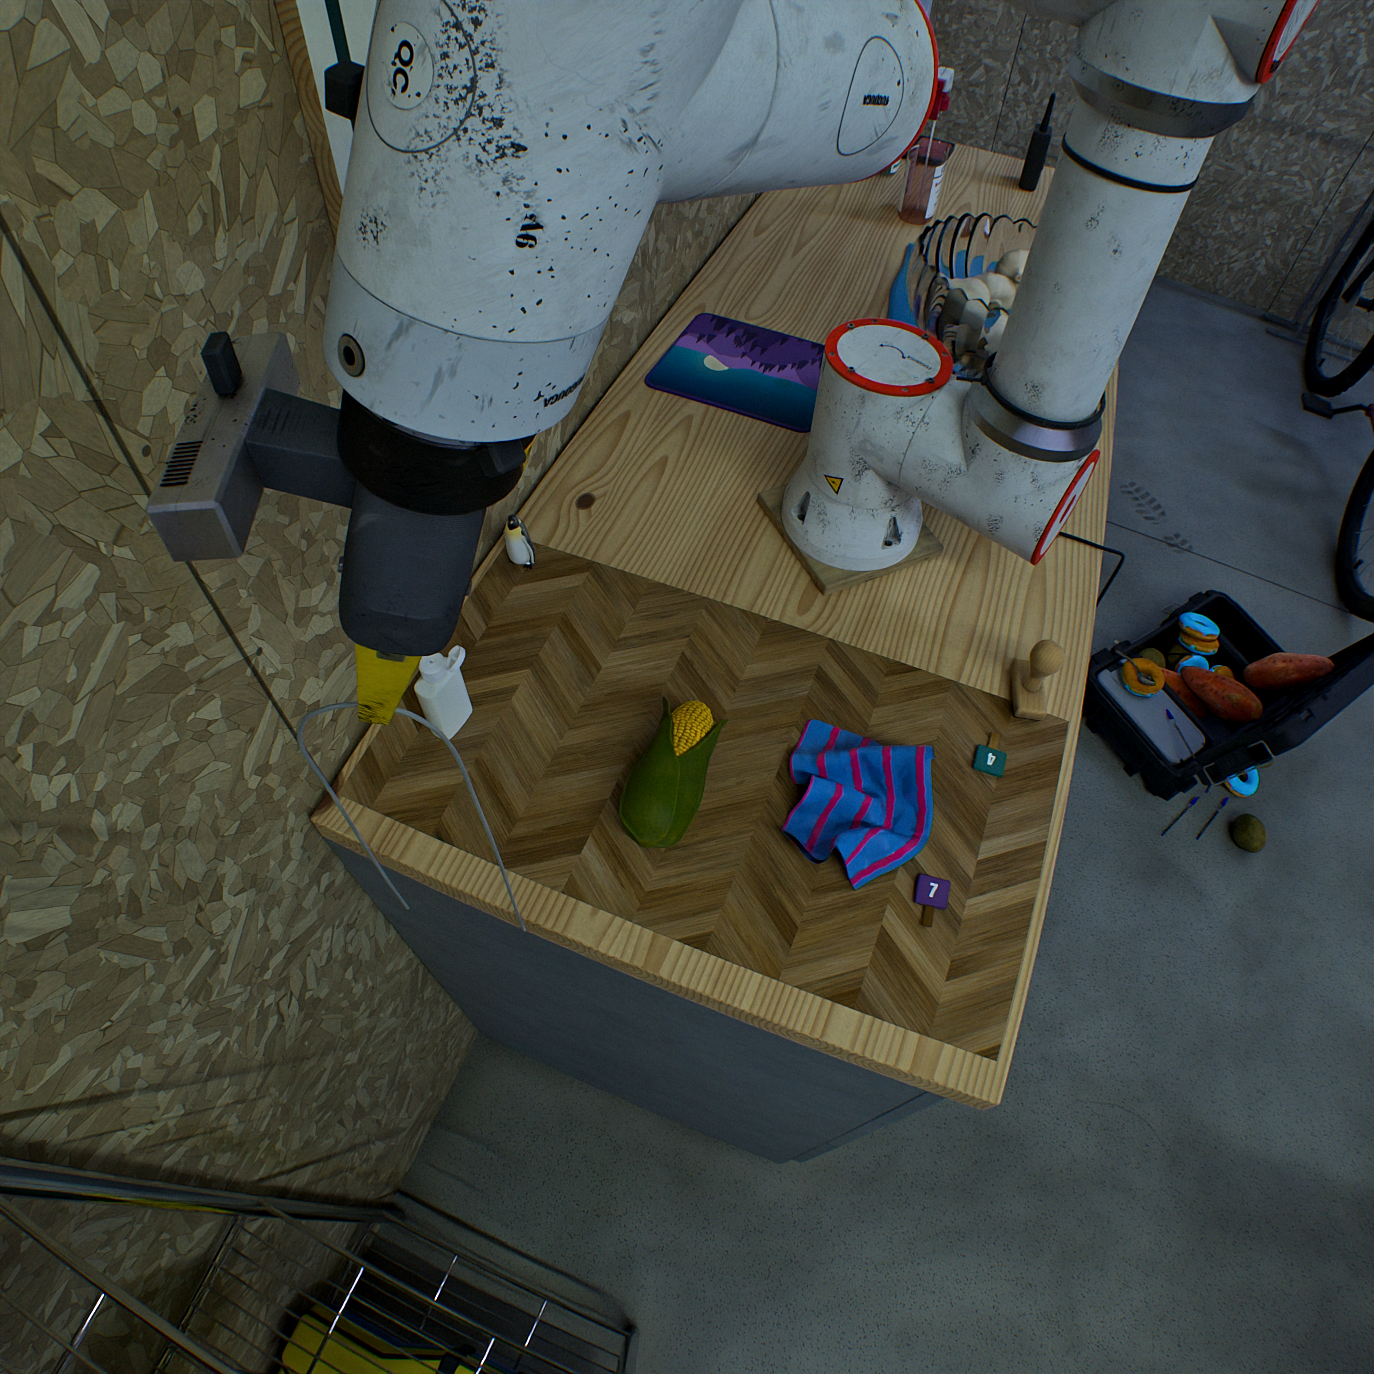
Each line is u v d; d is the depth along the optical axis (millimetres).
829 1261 1300
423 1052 1274
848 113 222
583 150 168
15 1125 500
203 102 393
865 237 1290
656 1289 1283
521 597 882
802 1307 1261
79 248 365
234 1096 777
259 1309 964
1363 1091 1392
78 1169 544
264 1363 1027
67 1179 520
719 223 1261
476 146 164
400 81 159
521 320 203
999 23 2513
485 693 819
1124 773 1790
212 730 603
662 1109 1364
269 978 783
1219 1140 1366
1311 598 2065
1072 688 815
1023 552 719
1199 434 2427
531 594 883
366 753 785
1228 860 1669
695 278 1213
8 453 372
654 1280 1291
